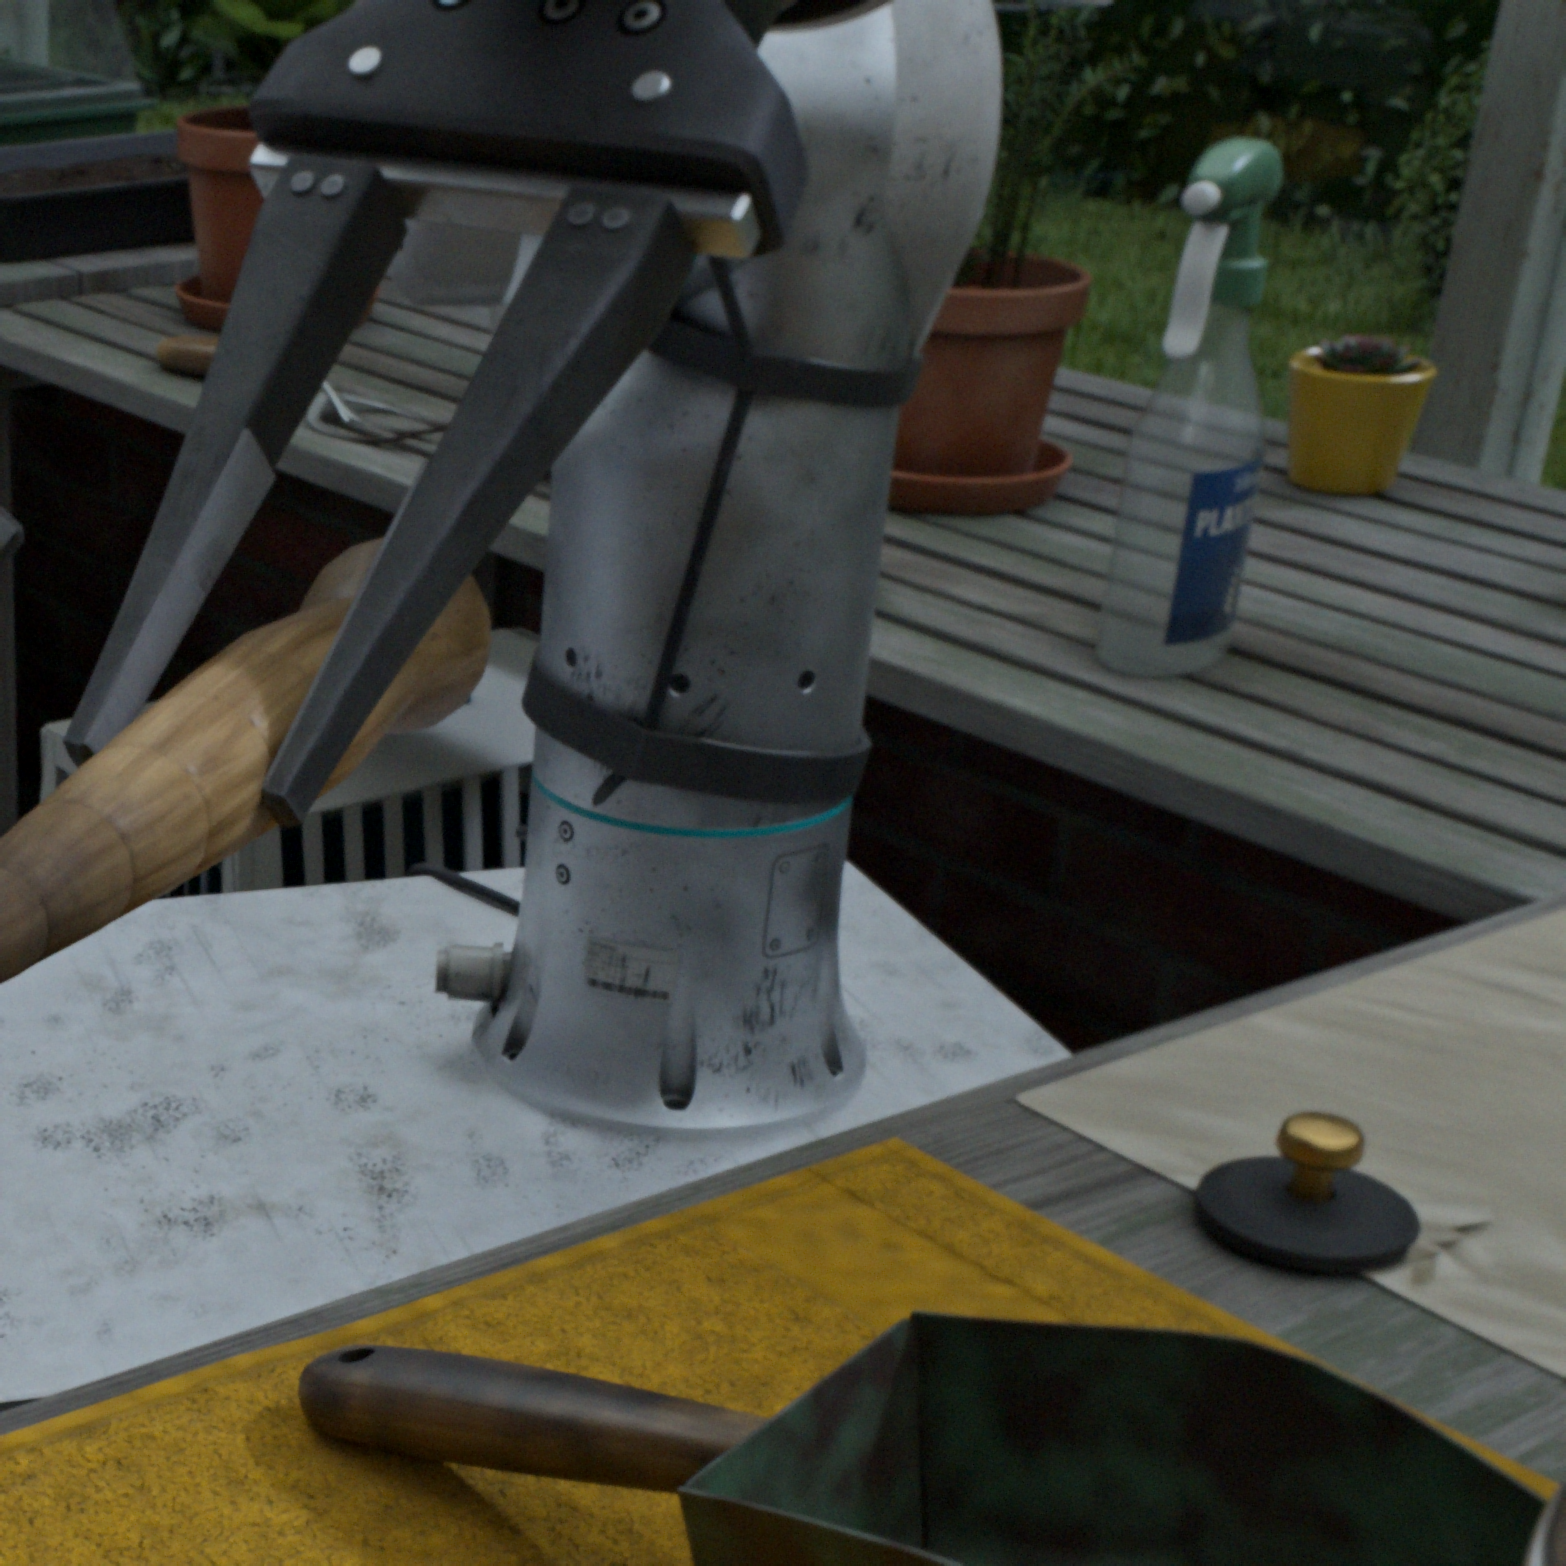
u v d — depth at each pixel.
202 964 1.269
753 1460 0.528
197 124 2.112
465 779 2.133
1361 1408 0.515
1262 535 1.610
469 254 0.988
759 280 0.998
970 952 2.250
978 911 2.233
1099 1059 0.799
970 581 1.537
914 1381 0.567
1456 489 1.701
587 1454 0.567
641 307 0.455
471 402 0.451
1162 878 2.071
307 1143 1.118
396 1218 1.065
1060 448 1.695
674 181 0.458
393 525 0.449
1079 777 2.114
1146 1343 0.537
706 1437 0.551
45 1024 1.216
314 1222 1.063
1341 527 1.623
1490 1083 0.783
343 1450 0.620
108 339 2.083
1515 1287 0.687
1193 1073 0.789
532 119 0.465
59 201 2.323
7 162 2.513
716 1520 0.508
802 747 1.071
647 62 0.460
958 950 2.261
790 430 1.011
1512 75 1.723
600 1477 0.568
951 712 1.394
